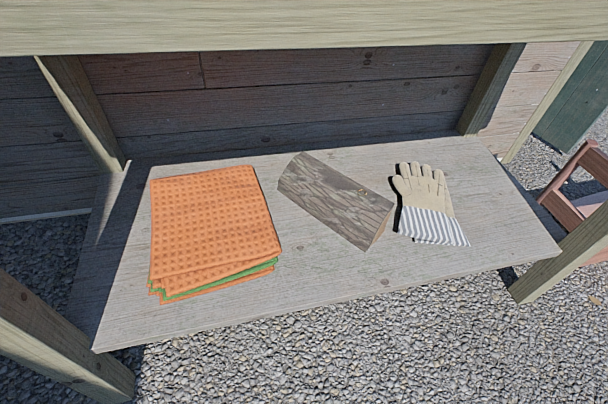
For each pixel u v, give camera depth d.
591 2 0.248
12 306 0.370
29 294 0.400
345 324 0.806
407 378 0.735
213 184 0.712
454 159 0.924
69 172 0.840
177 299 0.578
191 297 0.591
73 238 0.907
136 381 0.688
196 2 0.184
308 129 0.929
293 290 0.616
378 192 0.811
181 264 0.575
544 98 1.070
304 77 0.805
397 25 0.223
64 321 0.465
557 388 0.747
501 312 0.862
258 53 0.734
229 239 0.620
